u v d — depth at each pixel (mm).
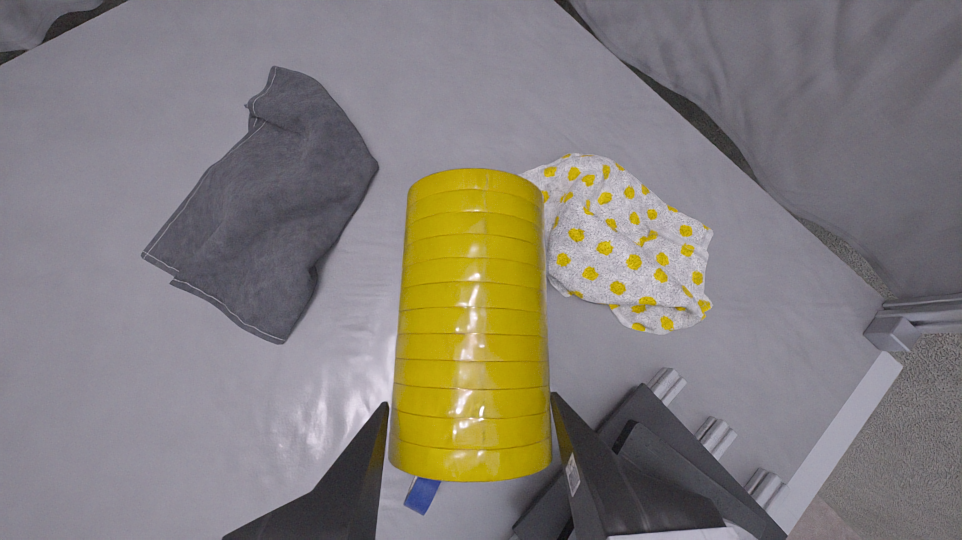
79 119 392
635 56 451
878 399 381
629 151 431
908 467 762
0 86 395
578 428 134
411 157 409
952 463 669
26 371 328
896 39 284
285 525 101
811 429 365
